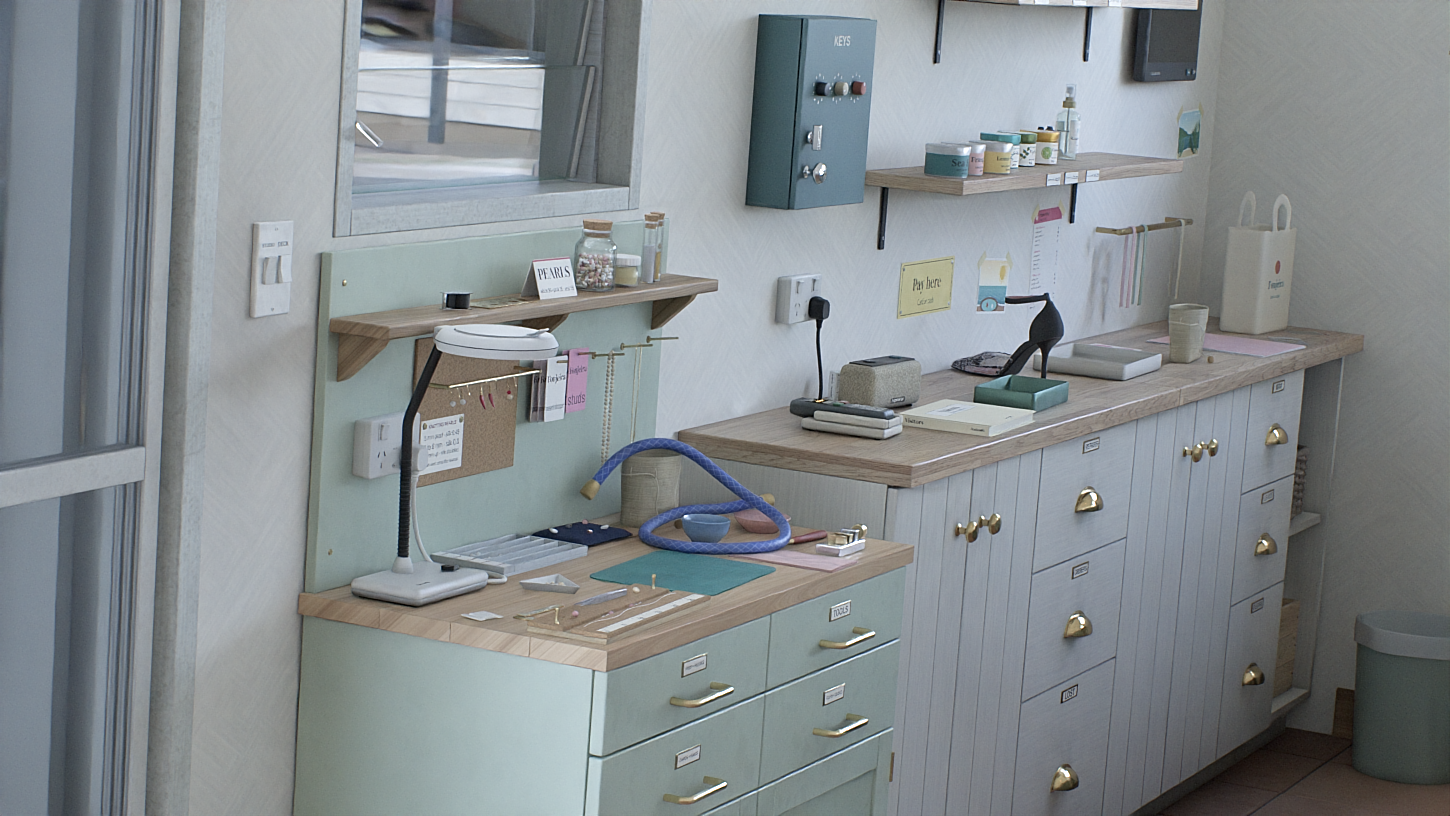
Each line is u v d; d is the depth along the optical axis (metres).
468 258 4.262
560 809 3.900
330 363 3.999
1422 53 6.821
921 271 5.685
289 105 3.881
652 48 4.687
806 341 5.296
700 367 4.961
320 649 4.039
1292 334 6.794
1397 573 6.960
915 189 5.358
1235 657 6.413
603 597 4.045
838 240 5.357
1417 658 6.628
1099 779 5.757
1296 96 6.955
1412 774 6.677
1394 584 6.966
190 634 3.833
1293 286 7.001
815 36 4.974
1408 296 6.887
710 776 4.144
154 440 3.754
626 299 4.486
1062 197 6.271
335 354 4.006
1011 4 5.537
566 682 3.878
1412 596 6.950
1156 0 6.047
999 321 6.057
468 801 3.960
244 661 3.950
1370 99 6.882
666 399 4.872
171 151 3.711
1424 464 6.909
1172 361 6.182
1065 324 6.378
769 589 4.262
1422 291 6.873
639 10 4.636
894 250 5.572
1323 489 6.945
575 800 3.889
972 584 5.075
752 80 4.993
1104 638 5.681
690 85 4.809
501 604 4.052
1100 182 6.452
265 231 3.855
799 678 4.364
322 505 4.024
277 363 3.930
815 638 4.385
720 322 5.002
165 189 3.710
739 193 5.003
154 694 3.830
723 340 5.020
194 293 3.751
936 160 5.371
